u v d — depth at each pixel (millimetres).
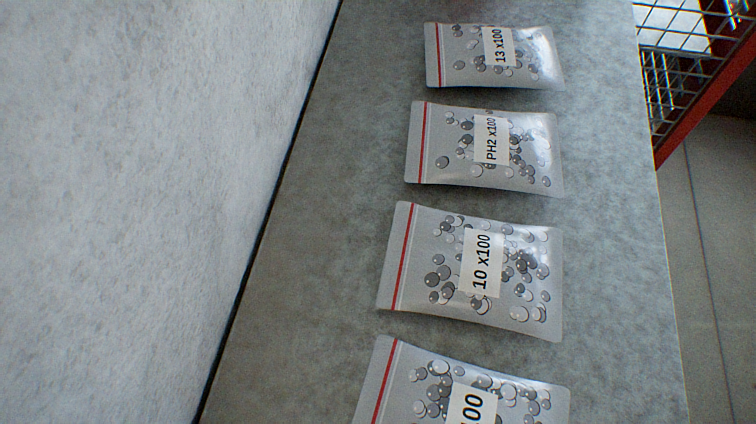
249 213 474
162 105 290
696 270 2052
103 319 266
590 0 716
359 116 592
